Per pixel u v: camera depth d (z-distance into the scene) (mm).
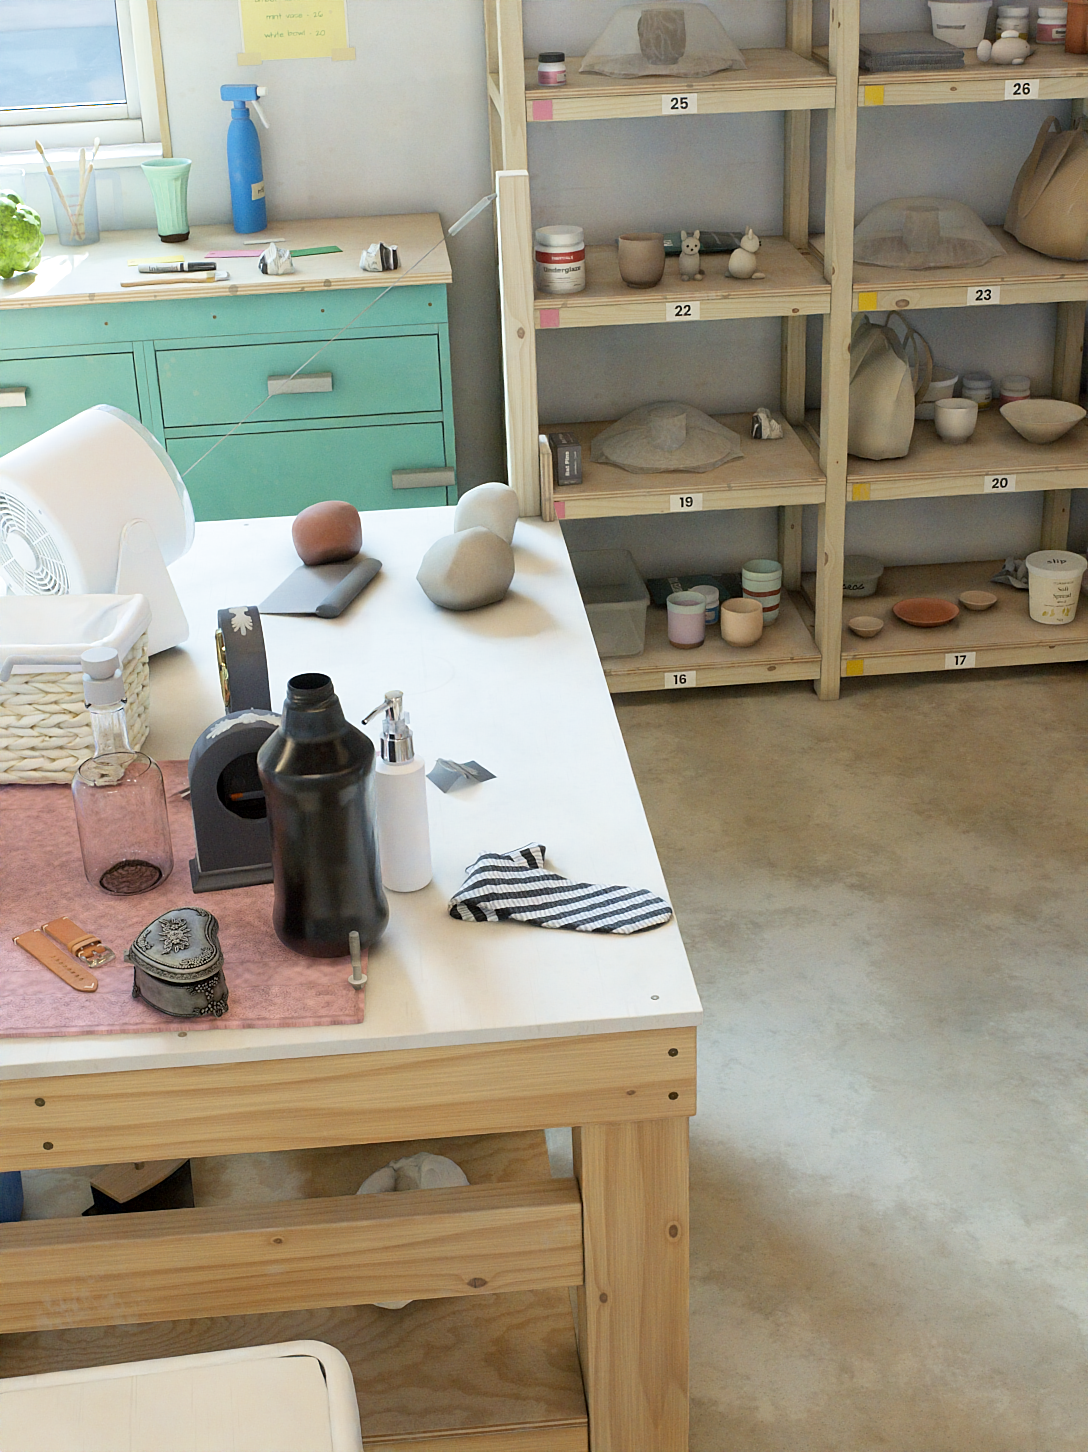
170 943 1527
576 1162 1681
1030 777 3568
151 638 2122
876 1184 2560
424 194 3833
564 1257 1663
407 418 3506
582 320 3525
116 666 1625
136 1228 1630
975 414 3819
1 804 1855
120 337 3398
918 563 4260
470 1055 1519
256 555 2445
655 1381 1730
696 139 3834
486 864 1683
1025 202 3730
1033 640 3873
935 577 4188
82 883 1715
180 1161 1971
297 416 3486
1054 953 3040
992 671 3988
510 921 1644
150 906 1677
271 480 3532
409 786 1647
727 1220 2507
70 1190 2050
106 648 1637
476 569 2229
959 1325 2320
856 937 3103
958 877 3258
